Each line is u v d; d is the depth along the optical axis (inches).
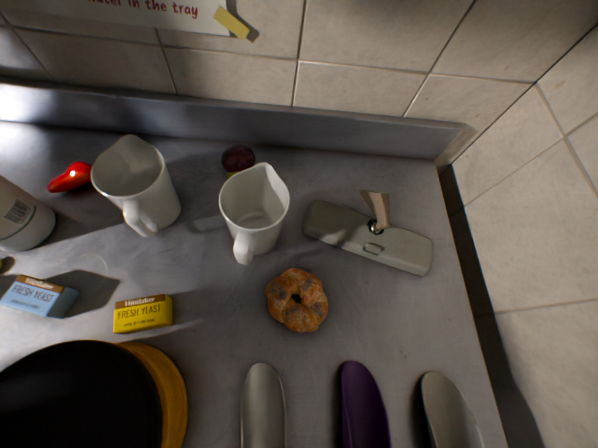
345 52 15.61
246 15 14.14
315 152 21.75
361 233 17.99
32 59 17.07
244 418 13.27
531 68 16.06
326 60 16.09
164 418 11.10
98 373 10.26
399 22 14.11
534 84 16.92
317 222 18.10
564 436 13.94
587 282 13.36
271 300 15.54
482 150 20.51
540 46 14.97
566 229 14.42
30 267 16.22
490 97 17.85
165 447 10.72
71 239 17.15
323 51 15.62
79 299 15.64
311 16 14.04
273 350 15.25
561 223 14.67
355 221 18.35
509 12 13.60
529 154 16.76
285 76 17.16
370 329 16.14
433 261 18.38
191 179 19.77
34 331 14.79
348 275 17.50
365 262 17.98
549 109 15.92
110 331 15.04
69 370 10.23
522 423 16.05
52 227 17.11
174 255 17.21
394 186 20.88
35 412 9.65
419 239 18.12
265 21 14.35
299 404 14.21
